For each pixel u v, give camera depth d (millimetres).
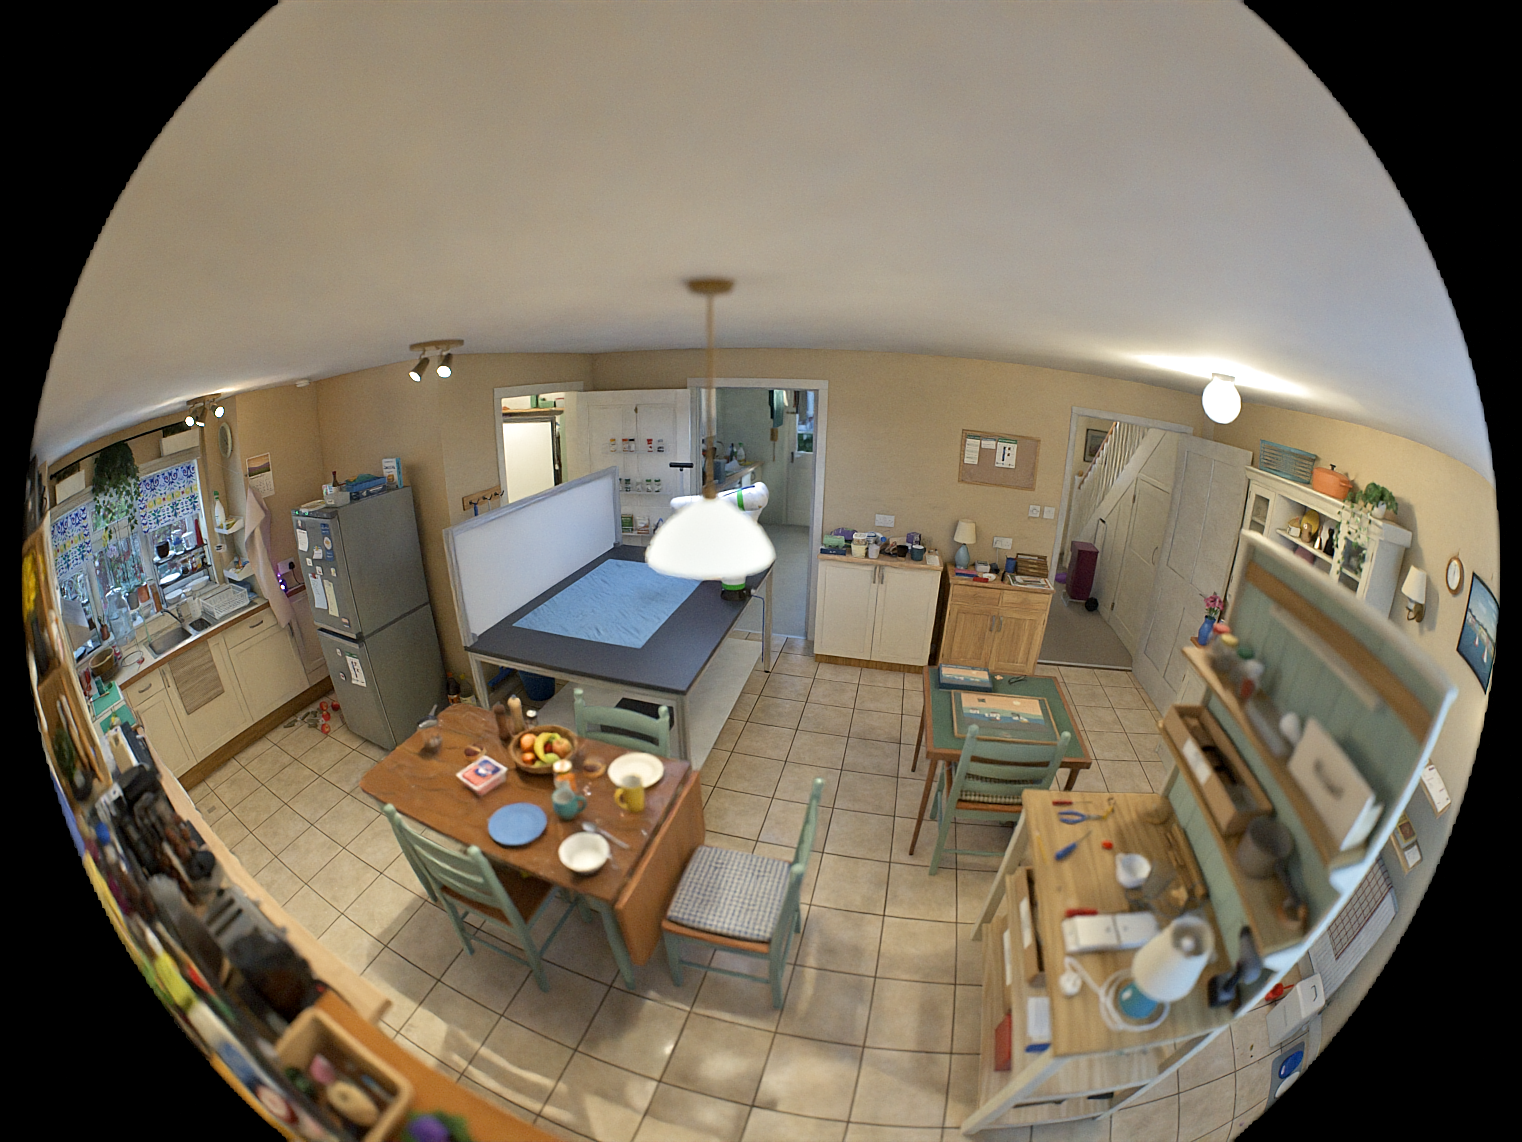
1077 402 3524
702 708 3273
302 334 1045
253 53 71
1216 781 1057
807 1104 1266
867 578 3942
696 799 2010
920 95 278
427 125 268
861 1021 1598
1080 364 2665
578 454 4335
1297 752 765
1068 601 5316
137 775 735
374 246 532
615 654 2533
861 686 3968
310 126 197
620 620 2881
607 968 1799
